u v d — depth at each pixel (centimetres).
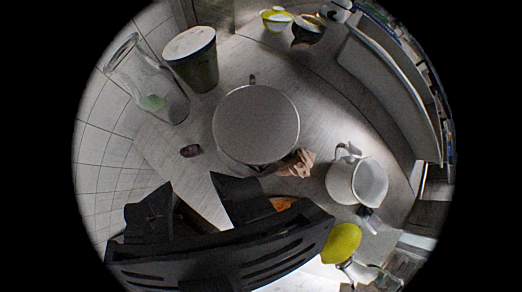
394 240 26.3
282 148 12.8
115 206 26.4
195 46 12.8
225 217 23.5
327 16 31.9
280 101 13.2
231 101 12.8
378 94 27.4
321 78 28.3
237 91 12.9
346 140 27.0
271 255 5.5
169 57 12.4
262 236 6.8
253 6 22.8
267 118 12.9
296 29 21.2
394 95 22.3
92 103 7.8
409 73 25.6
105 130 15.2
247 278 5.4
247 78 26.4
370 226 24.0
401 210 27.4
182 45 12.5
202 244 5.4
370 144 27.7
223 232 6.3
